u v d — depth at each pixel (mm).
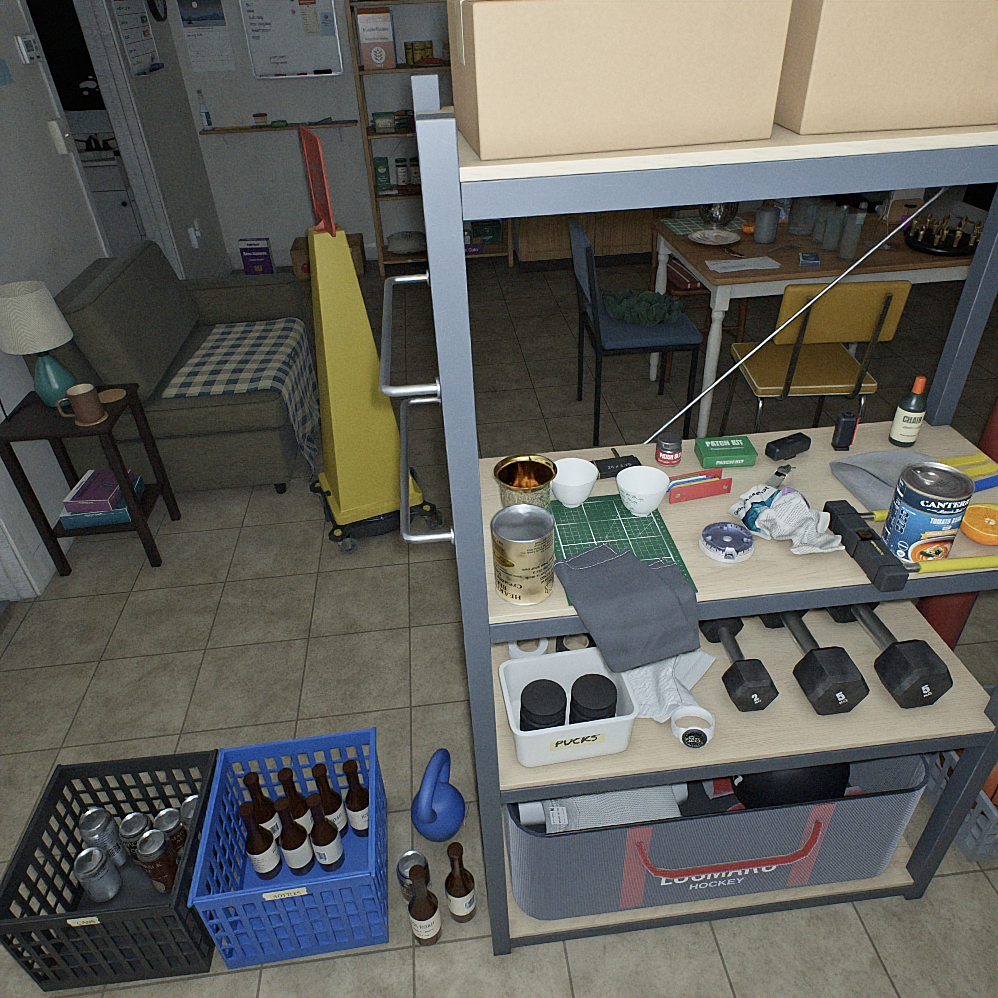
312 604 2368
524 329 4157
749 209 4675
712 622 1379
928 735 1234
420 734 1943
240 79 4613
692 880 1450
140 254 2847
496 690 1342
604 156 674
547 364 3770
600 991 1440
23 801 1829
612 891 1440
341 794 1746
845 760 1244
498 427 3259
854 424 1241
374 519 2571
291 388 2823
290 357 2940
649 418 3273
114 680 2138
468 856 1669
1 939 1358
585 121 672
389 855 1678
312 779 1696
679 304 2914
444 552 2558
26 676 2165
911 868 1524
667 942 1507
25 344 2192
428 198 667
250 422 2665
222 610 2362
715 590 998
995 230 1139
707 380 2818
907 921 1524
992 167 709
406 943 1524
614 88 660
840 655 1256
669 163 676
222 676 2134
